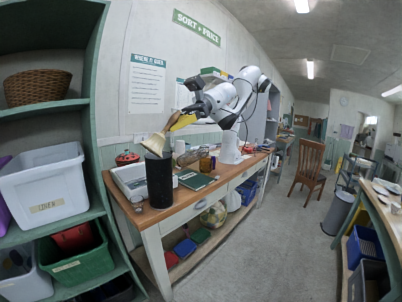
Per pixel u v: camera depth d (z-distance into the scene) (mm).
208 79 1256
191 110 498
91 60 324
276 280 889
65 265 321
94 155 389
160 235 558
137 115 919
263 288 834
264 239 1395
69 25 262
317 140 6647
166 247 1096
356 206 892
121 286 705
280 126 3700
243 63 1854
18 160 314
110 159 829
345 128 3201
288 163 4035
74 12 209
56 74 292
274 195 2332
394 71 799
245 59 1878
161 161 459
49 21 173
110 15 522
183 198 601
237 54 1686
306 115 6800
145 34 760
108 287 607
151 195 494
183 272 875
